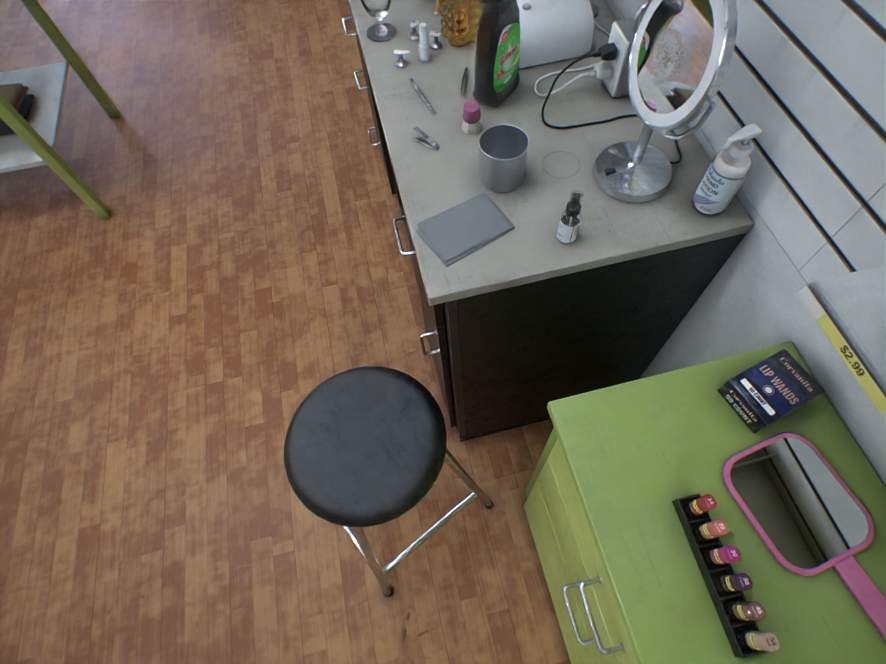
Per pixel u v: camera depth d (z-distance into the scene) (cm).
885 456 75.7
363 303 191.4
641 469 78.8
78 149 235.3
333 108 243.0
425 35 109.8
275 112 243.0
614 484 77.9
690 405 83.4
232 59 262.9
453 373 116.7
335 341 184.2
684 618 69.4
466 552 149.8
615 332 117.9
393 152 101.6
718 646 67.9
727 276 101.5
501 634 139.9
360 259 201.0
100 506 159.8
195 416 172.6
